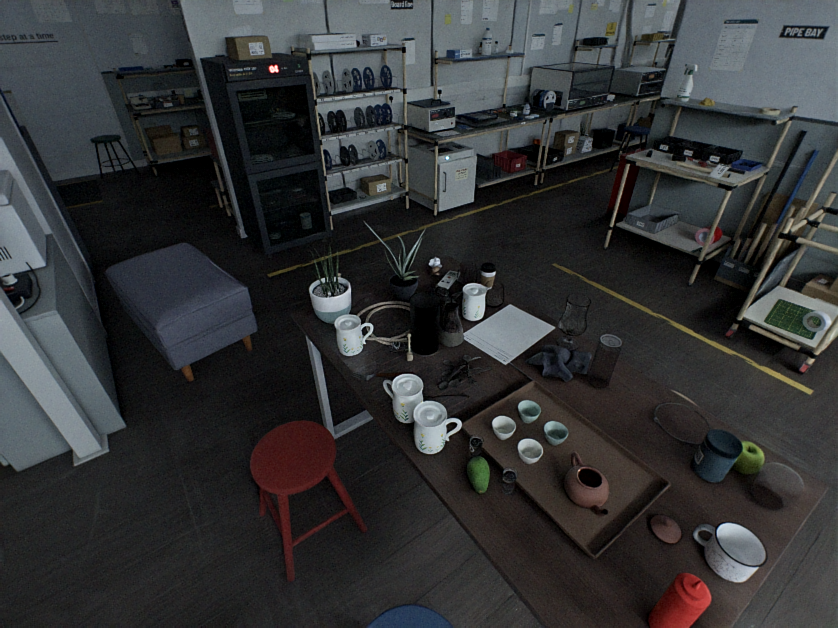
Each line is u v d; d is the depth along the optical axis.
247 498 1.860
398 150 4.467
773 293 2.825
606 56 5.618
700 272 3.372
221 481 1.928
